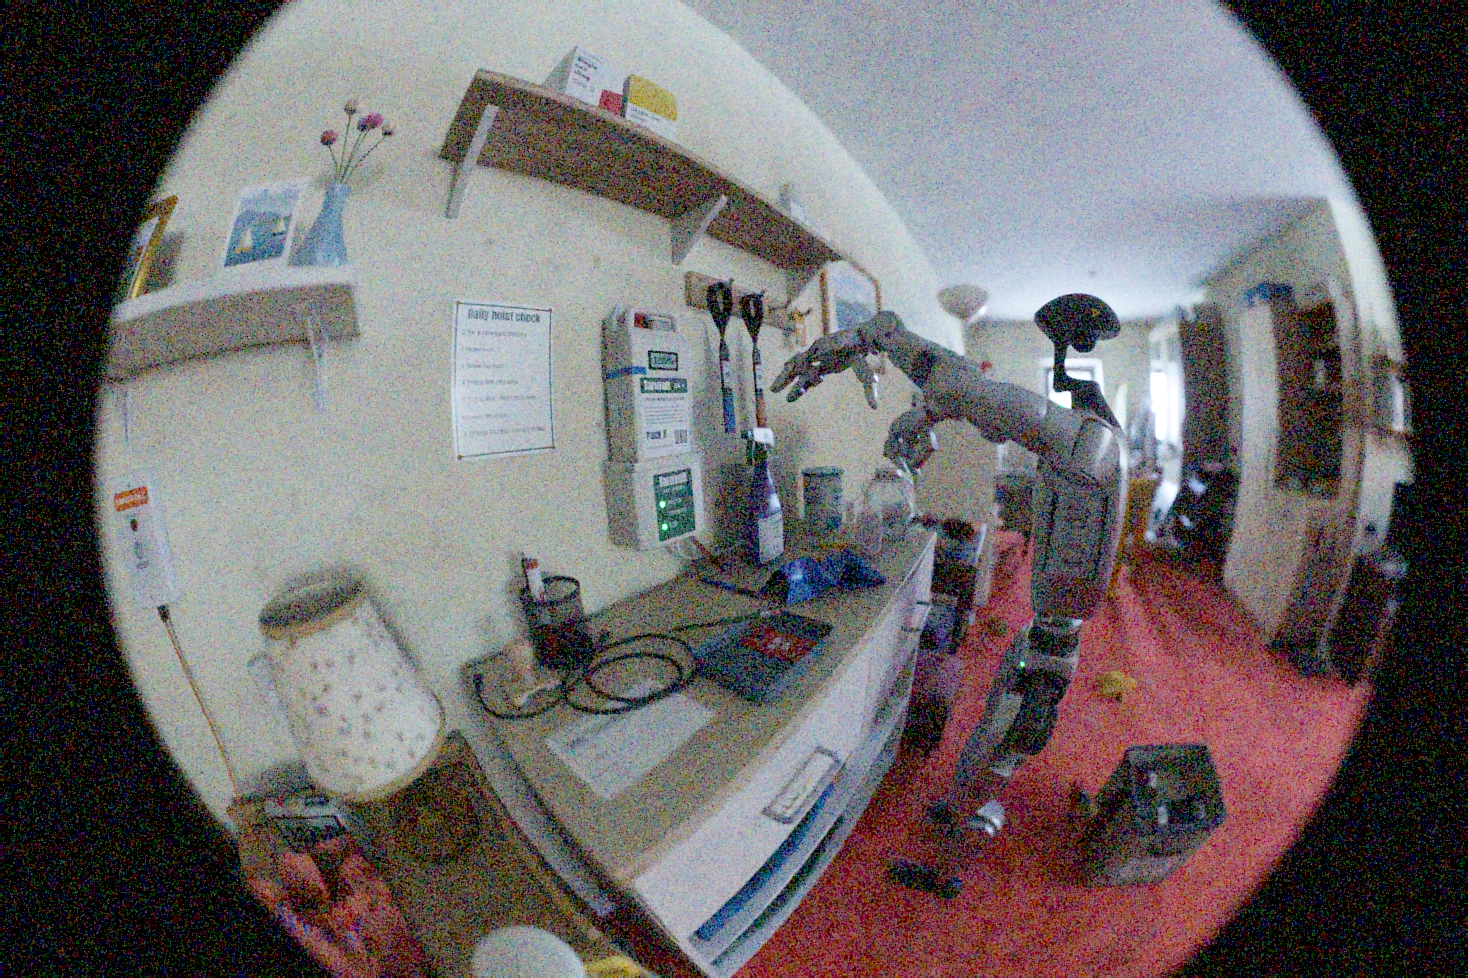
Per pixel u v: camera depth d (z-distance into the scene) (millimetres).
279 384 196
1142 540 1692
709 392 761
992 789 420
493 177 367
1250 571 866
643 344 526
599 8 380
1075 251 1934
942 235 2140
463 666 384
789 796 345
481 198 363
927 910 440
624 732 306
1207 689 662
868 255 1493
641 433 536
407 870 131
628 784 242
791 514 1036
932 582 1233
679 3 526
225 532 134
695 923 213
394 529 326
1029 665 465
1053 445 344
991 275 2768
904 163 1388
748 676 400
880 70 811
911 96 921
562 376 510
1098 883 281
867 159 1392
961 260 2535
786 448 1000
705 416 756
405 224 289
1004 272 2647
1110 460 326
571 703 336
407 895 101
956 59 676
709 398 762
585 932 137
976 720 1094
